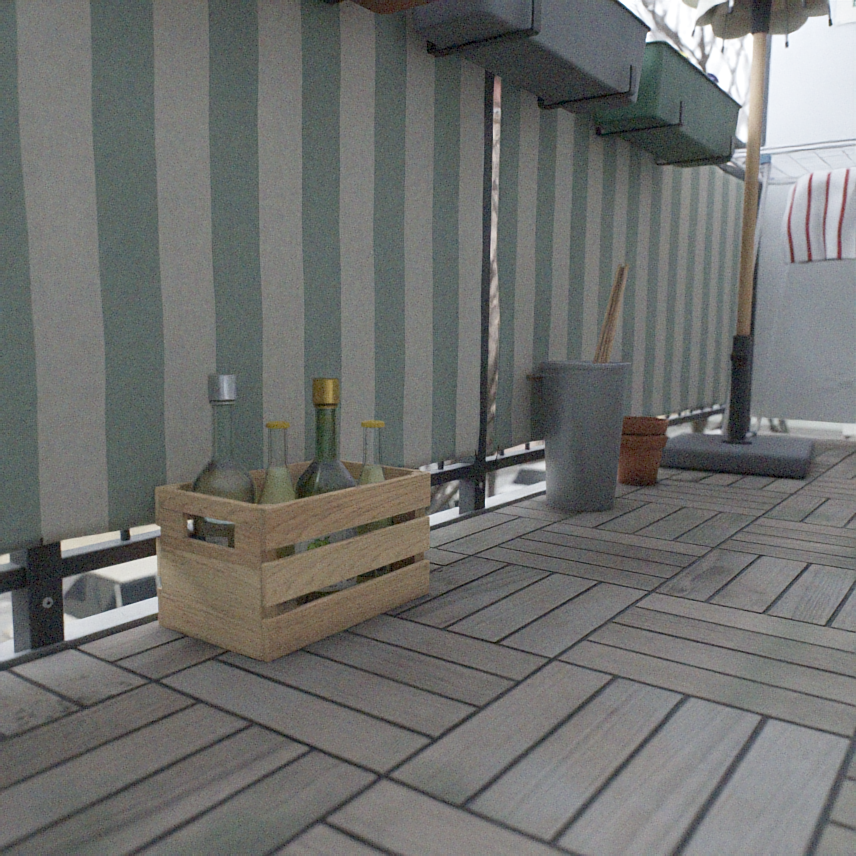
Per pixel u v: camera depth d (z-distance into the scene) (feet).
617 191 6.665
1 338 2.710
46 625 2.951
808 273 9.566
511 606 3.528
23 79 2.707
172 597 3.175
